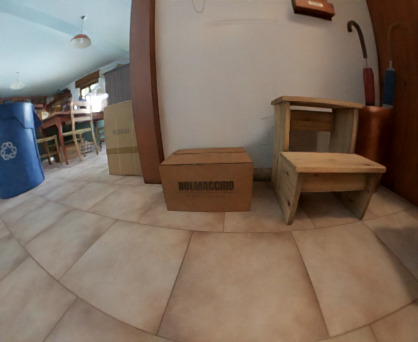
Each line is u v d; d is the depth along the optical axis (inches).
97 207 23.67
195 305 8.96
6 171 22.02
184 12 22.02
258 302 8.66
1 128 19.15
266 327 6.48
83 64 122.40
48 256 11.02
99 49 92.82
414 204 11.43
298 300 7.90
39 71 89.86
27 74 81.01
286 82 24.33
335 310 5.81
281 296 8.70
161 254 14.51
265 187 28.60
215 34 23.24
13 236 11.61
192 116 29.77
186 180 20.83
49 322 4.32
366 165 12.28
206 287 10.63
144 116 28.64
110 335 5.46
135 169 38.87
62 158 68.63
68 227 17.24
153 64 26.13
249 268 12.18
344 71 20.41
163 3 21.44
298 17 18.53
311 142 27.18
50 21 38.83
